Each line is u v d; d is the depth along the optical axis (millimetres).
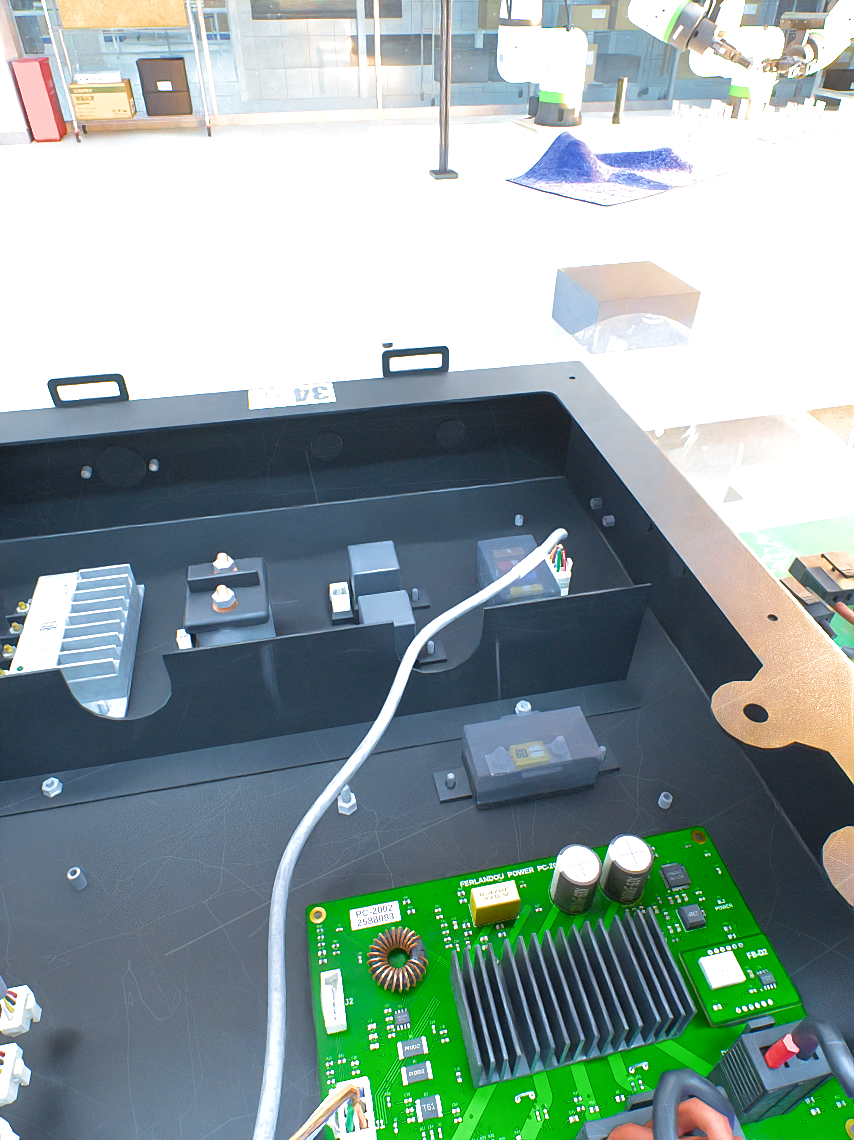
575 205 1548
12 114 6027
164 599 459
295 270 3499
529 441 543
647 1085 248
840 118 2544
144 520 518
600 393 467
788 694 272
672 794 350
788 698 270
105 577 425
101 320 2995
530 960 266
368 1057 255
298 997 280
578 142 1710
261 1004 278
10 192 4783
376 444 518
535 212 1501
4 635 434
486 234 1419
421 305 2475
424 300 2513
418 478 544
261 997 280
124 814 341
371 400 458
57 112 6279
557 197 1603
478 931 289
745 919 292
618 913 294
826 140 2192
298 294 3236
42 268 3530
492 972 254
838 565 460
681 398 1937
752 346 2210
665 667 414
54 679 319
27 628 394
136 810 343
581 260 1456
